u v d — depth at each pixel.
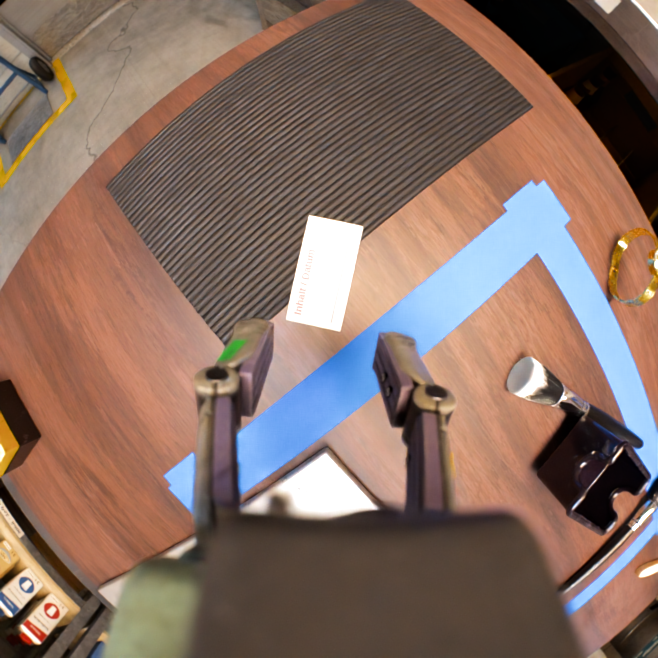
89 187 0.214
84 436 0.227
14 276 0.217
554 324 0.223
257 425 0.226
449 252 0.220
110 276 0.219
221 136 0.210
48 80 0.880
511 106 0.209
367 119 0.210
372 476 0.230
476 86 0.207
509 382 0.221
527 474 0.231
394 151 0.212
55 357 0.223
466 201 0.217
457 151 0.212
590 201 0.217
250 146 0.211
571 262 0.220
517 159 0.215
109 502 0.231
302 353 0.223
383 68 0.207
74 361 0.223
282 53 0.205
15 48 0.614
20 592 0.409
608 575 0.244
